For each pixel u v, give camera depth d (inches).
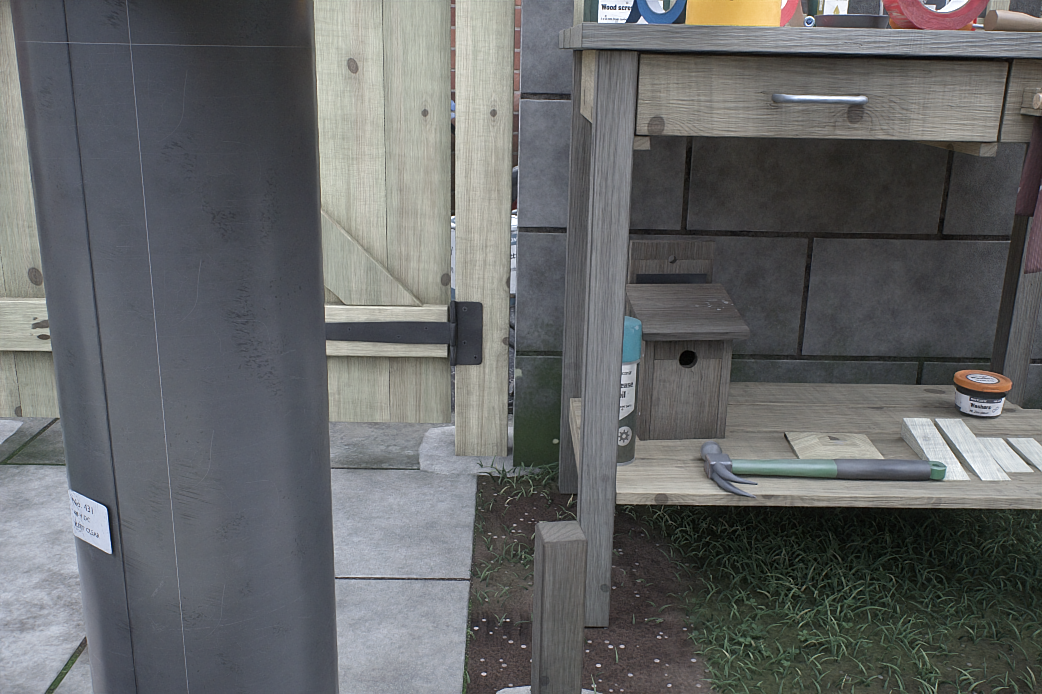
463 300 70.82
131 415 22.73
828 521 65.81
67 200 21.68
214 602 24.30
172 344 22.27
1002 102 45.59
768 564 59.61
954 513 66.28
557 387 70.92
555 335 69.86
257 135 22.02
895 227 67.97
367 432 79.13
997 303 69.66
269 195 22.56
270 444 24.05
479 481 70.80
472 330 71.34
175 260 21.78
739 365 70.69
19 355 72.66
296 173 23.21
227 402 23.08
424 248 70.81
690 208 67.40
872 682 48.08
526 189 66.86
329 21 66.31
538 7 63.57
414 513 65.51
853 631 53.21
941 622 54.26
